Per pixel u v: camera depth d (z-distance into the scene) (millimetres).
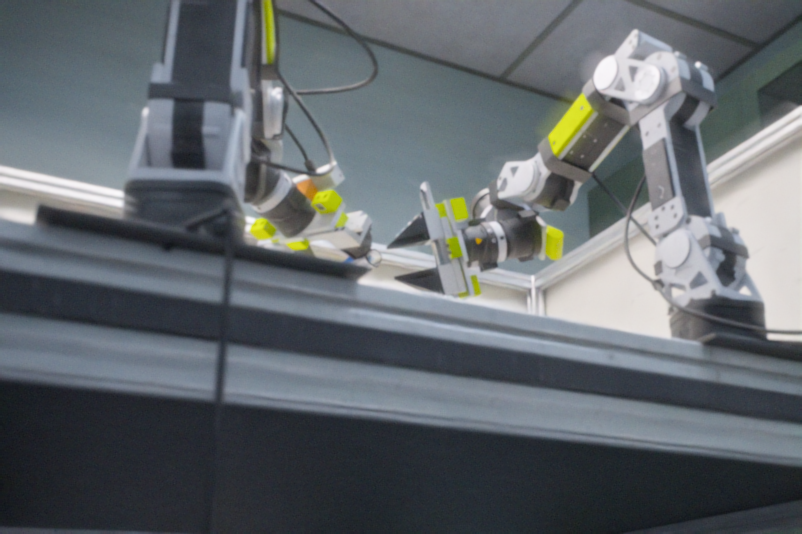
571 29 3041
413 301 750
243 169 829
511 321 792
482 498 1332
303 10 2927
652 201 1114
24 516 1402
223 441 959
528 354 776
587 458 1076
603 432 804
